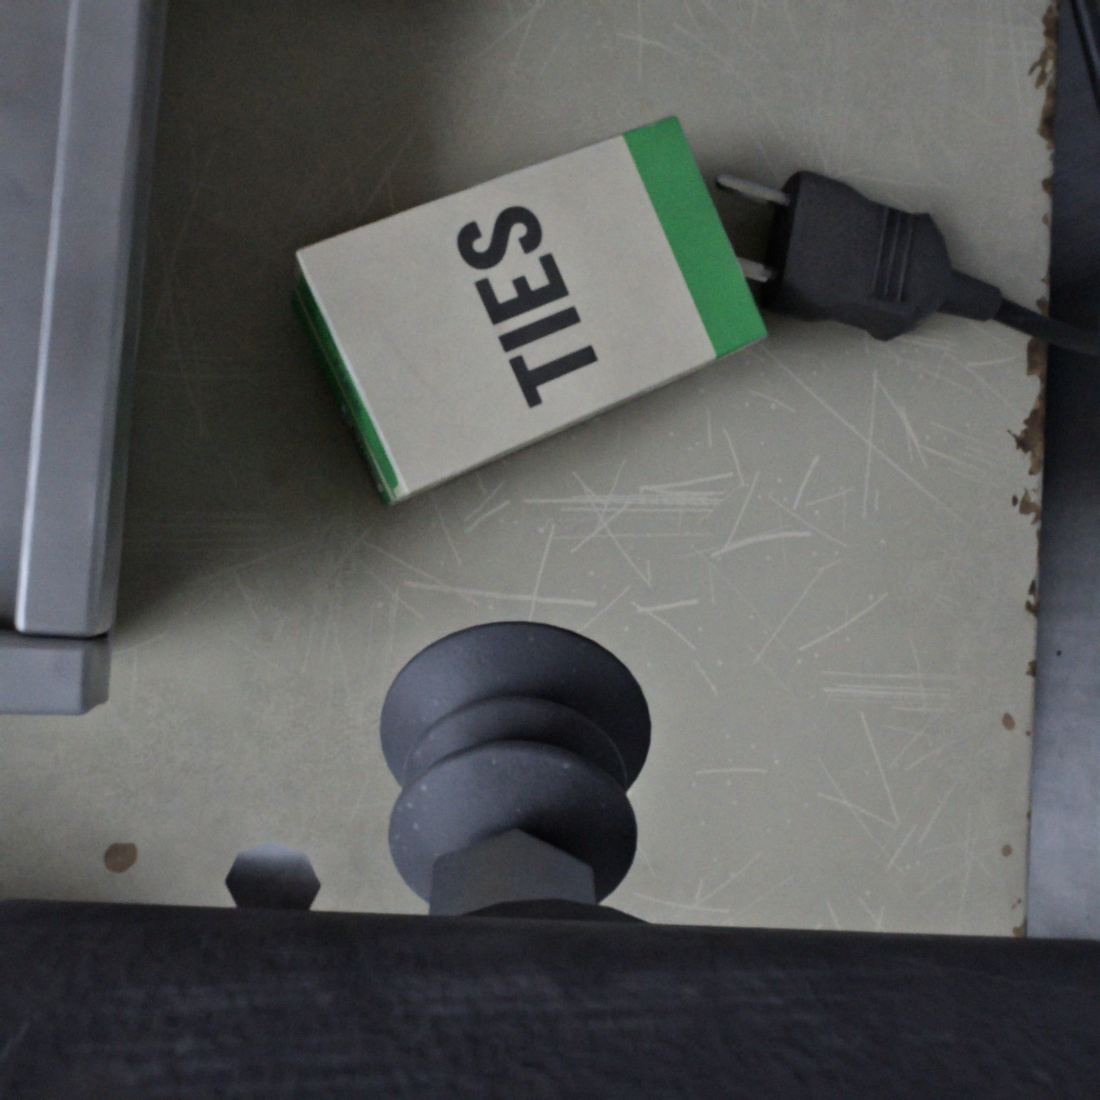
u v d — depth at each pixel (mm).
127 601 204
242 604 210
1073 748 850
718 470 242
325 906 212
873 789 250
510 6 231
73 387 150
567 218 196
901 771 253
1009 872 261
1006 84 270
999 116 269
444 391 188
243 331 212
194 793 206
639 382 199
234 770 208
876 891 249
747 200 247
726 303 205
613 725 85
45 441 149
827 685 248
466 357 189
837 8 256
